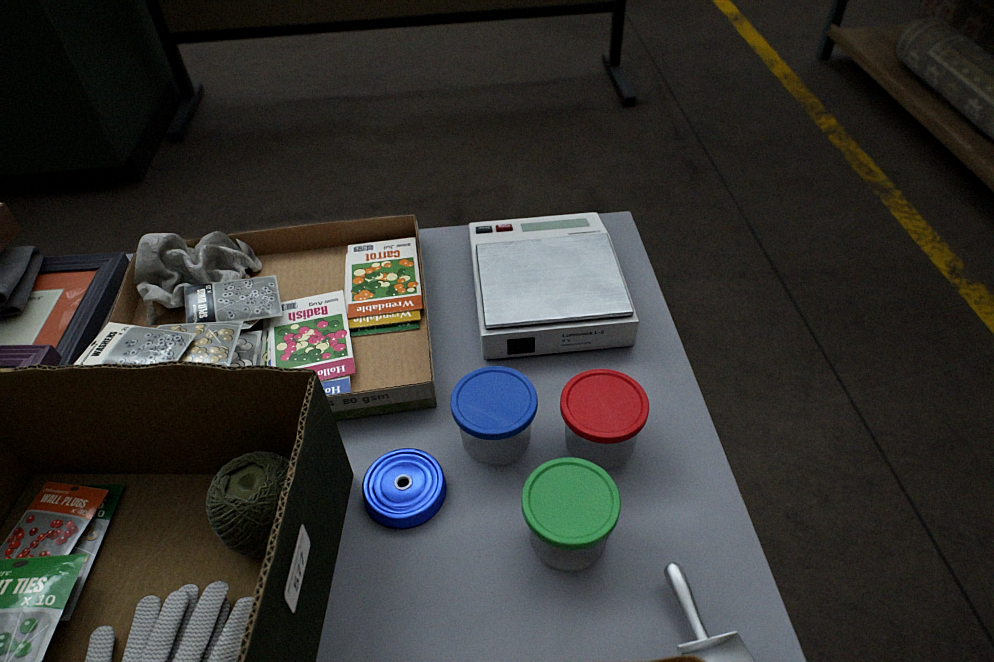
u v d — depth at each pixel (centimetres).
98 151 208.6
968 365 157.9
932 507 133.3
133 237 203.7
